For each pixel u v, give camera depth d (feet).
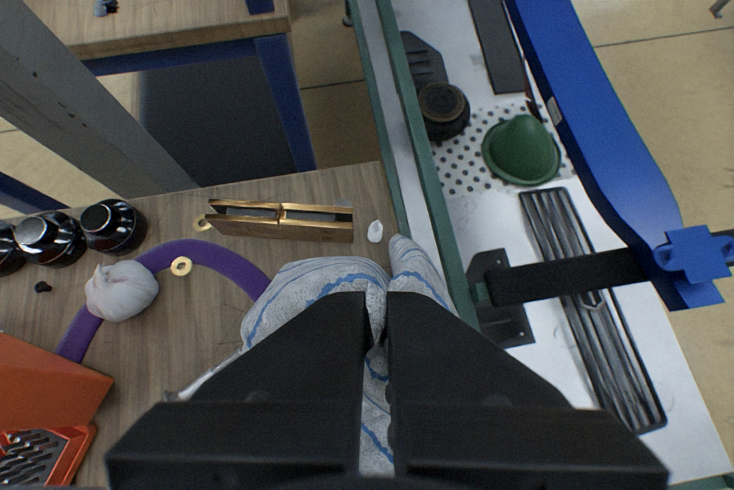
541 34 2.246
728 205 4.127
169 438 0.170
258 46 1.436
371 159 4.351
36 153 4.409
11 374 0.643
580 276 1.808
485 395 0.232
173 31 1.316
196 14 1.335
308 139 2.084
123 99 4.660
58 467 0.834
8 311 1.021
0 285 1.045
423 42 4.071
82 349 0.981
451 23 4.172
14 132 4.509
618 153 1.938
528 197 3.458
